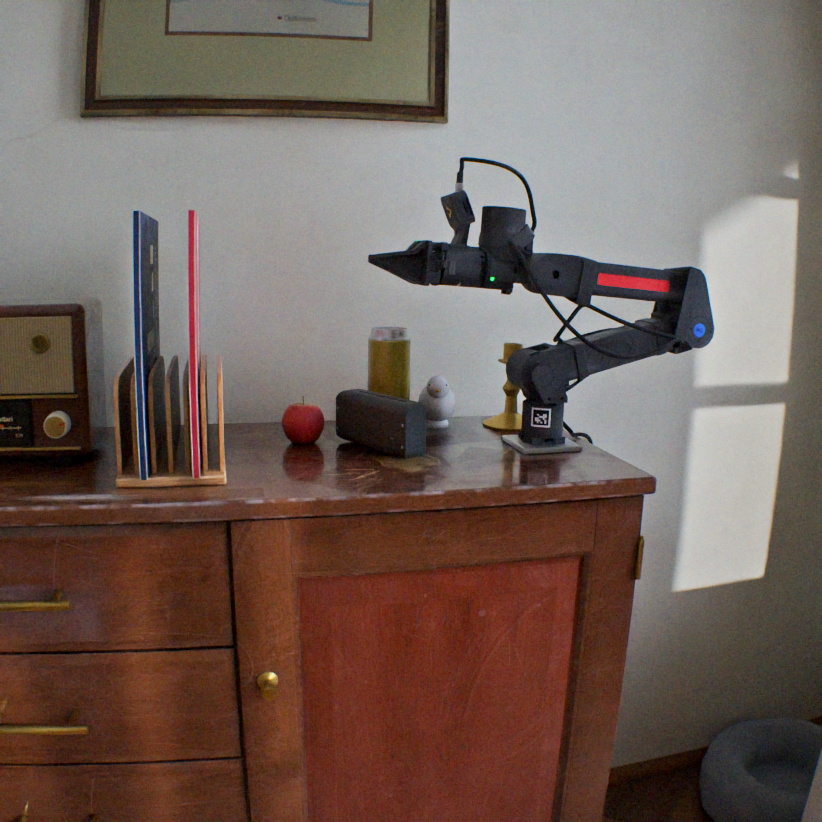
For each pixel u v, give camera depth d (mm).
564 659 1059
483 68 1317
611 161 1401
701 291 1157
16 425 995
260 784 983
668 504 1560
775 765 1601
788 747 1601
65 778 920
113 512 867
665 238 1453
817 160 1505
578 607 1050
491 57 1317
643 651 1616
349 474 1018
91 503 867
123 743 930
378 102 1267
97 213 1218
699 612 1633
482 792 1067
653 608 1600
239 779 978
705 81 1416
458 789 1057
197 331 1000
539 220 1390
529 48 1329
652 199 1433
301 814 1006
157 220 1243
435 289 1370
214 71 1201
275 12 1204
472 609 1006
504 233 1081
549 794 1102
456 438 1226
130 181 1221
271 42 1213
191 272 896
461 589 999
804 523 1661
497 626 1019
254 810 989
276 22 1208
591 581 1038
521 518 996
